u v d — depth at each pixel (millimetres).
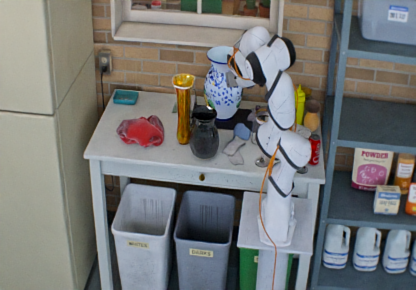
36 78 2592
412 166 3137
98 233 3082
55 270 3083
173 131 3028
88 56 3152
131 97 3295
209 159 2837
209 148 2775
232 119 3120
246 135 2994
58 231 2959
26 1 2435
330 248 3310
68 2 2755
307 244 2475
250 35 2303
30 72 2583
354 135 2884
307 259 2961
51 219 2931
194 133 2780
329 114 3041
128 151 2877
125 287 3282
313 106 2975
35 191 2870
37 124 2697
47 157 2769
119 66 3341
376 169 3160
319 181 2729
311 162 2796
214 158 2844
